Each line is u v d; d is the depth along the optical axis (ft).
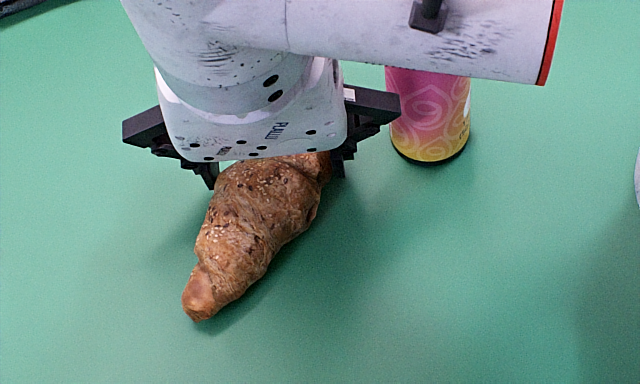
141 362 2.149
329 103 1.857
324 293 2.193
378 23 1.330
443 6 1.268
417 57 1.369
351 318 2.156
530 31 1.299
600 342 2.075
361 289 2.189
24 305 2.248
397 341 2.118
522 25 1.296
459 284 2.173
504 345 2.091
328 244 2.255
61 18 2.688
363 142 2.388
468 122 2.290
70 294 2.251
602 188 2.262
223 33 1.404
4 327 2.224
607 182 2.269
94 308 2.227
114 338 2.185
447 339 2.110
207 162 2.189
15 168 2.446
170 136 1.952
